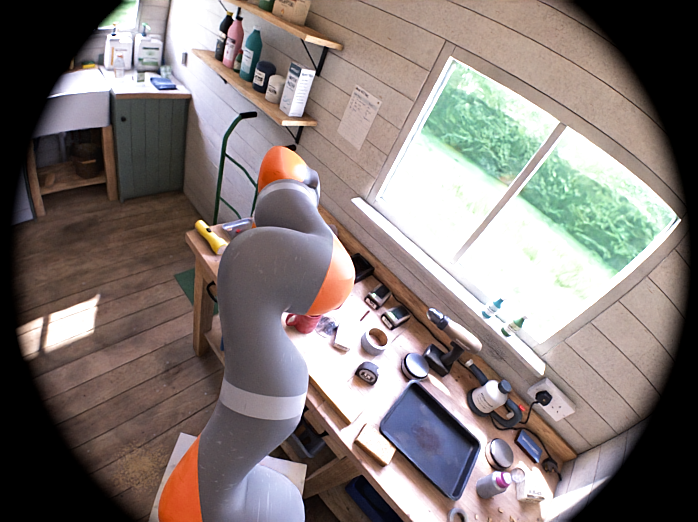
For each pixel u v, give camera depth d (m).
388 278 1.301
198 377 1.582
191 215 2.423
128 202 2.244
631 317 0.763
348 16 1.066
